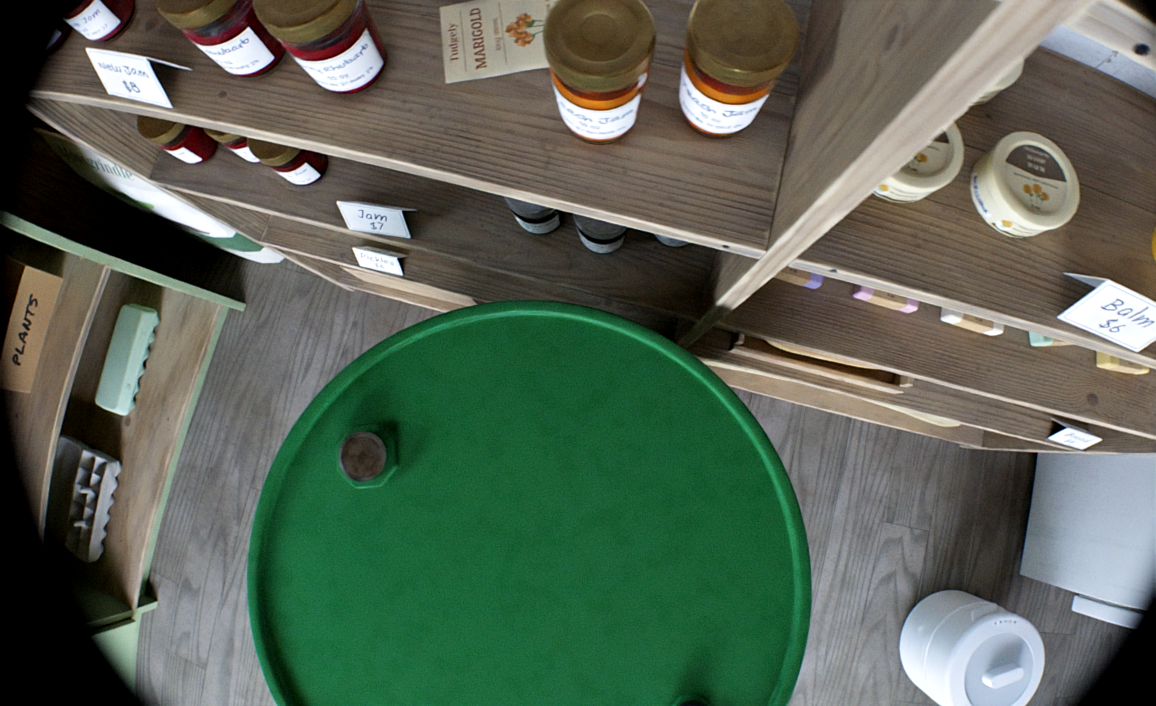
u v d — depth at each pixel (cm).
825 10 41.0
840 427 142.6
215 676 125.9
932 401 99.8
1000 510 137.9
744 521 54.5
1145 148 44.7
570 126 42.0
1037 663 106.3
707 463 55.7
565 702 50.5
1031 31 15.9
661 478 55.4
